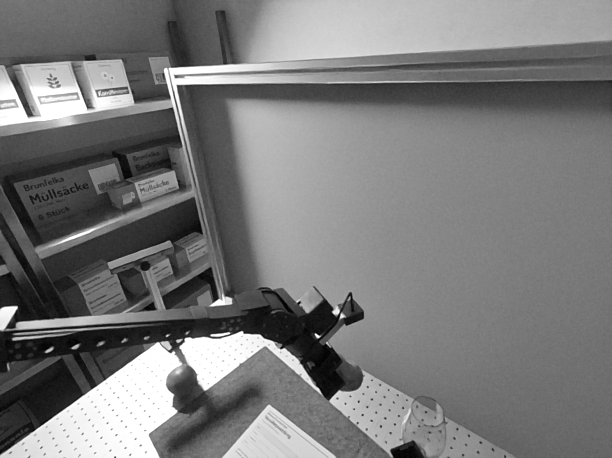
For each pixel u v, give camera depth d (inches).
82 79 50.23
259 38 59.15
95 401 34.90
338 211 28.96
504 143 18.93
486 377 26.30
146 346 65.21
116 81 52.05
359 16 46.69
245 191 36.29
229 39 63.70
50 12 54.24
